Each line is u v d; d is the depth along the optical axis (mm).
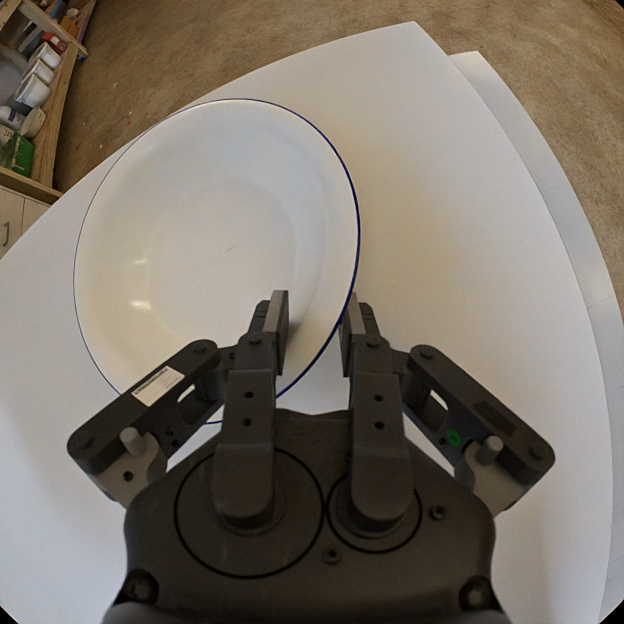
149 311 185
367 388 76
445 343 151
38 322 226
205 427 176
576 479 123
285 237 172
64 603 209
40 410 219
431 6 958
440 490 55
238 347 98
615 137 738
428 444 148
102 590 191
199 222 186
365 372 83
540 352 138
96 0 1628
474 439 73
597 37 743
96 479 59
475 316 149
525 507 129
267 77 191
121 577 186
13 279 246
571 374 132
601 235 753
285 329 131
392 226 163
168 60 1255
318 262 145
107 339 157
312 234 155
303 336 128
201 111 151
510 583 122
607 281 132
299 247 169
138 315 179
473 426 73
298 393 166
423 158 162
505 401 141
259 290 172
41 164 1126
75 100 1453
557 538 119
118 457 64
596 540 110
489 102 157
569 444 128
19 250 248
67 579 206
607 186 750
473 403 76
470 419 74
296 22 1097
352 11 1040
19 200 928
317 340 124
